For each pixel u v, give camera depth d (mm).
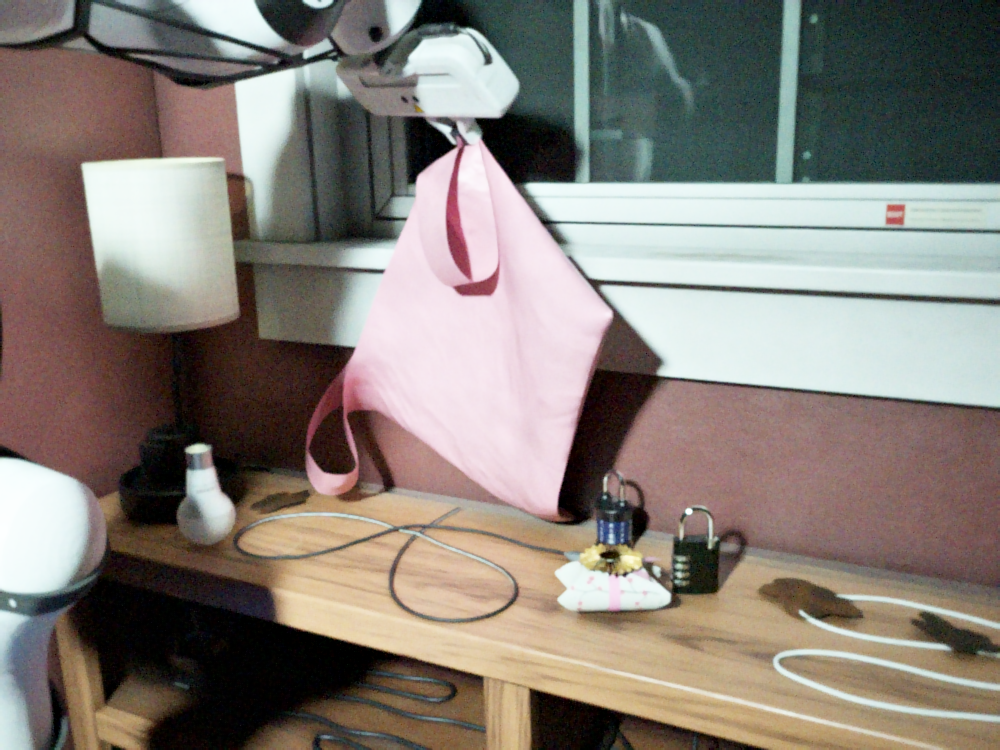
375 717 1096
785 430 926
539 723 887
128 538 1034
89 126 1097
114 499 1146
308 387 1183
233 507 1013
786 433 926
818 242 922
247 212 1160
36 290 1055
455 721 1076
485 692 845
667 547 975
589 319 798
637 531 1025
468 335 1006
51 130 1053
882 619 824
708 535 869
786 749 708
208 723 1093
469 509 1086
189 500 990
